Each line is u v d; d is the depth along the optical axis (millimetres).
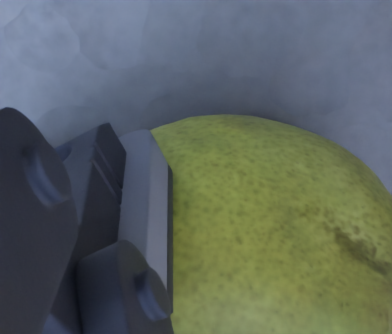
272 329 107
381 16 149
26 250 57
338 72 156
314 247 113
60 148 106
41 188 62
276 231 113
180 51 156
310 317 107
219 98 161
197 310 108
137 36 155
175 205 116
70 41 156
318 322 107
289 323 107
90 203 90
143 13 152
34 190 62
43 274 58
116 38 155
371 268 114
